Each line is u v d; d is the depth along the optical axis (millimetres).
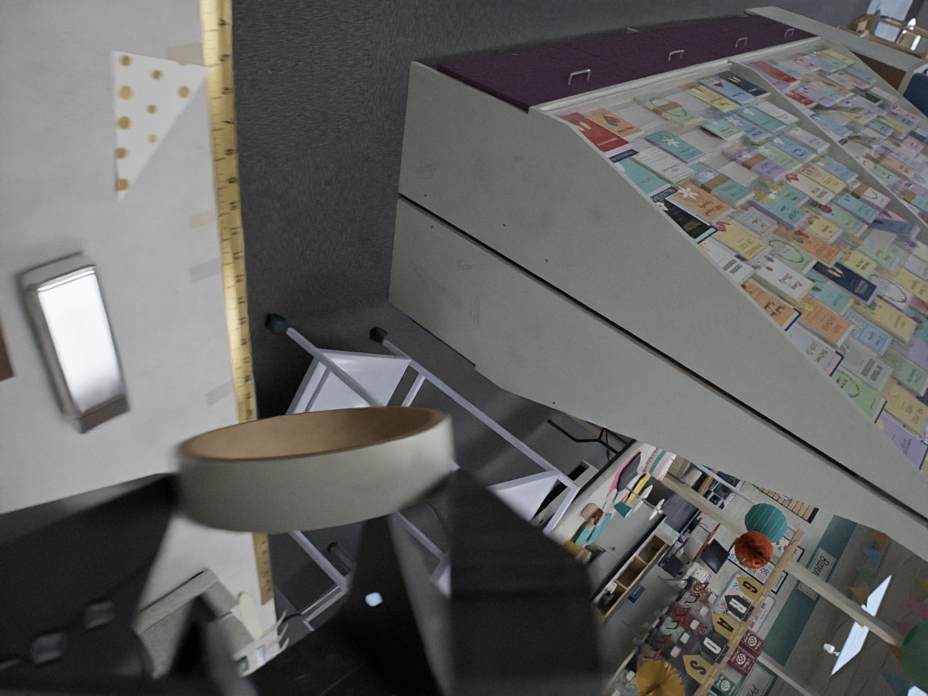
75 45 398
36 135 409
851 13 5008
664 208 1633
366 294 2287
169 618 750
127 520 166
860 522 1477
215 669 193
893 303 1809
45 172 427
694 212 1665
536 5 2135
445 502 3898
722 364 1573
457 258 2062
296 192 1809
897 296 1845
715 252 1599
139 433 614
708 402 1642
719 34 2746
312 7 1532
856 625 6442
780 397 1500
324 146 1795
